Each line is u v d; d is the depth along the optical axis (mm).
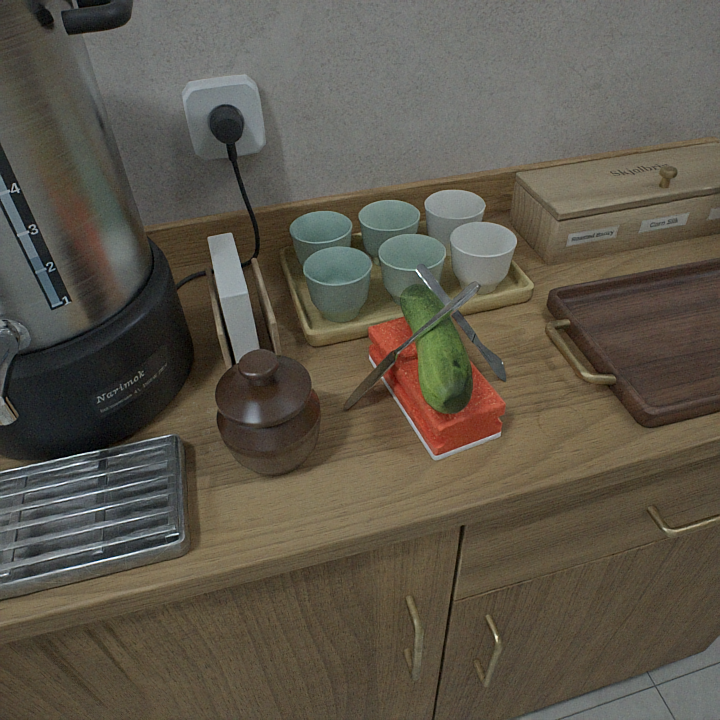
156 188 706
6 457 542
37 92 374
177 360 571
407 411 551
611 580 715
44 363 460
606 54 741
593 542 624
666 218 734
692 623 951
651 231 742
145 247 526
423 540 523
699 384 565
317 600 546
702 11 735
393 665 710
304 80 669
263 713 706
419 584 580
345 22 640
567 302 666
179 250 750
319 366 617
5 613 432
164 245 740
